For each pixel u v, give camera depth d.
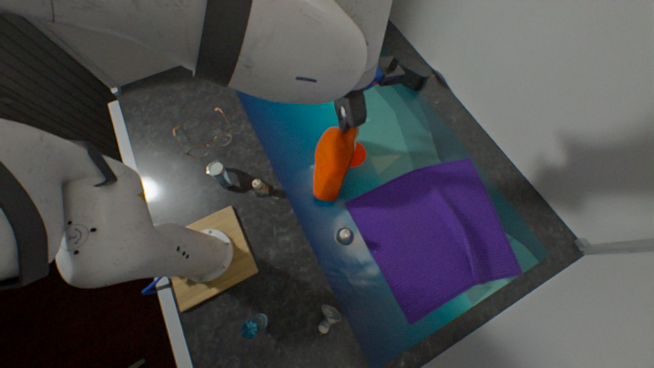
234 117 0.702
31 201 0.206
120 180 0.313
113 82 0.702
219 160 0.654
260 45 0.142
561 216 0.609
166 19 0.128
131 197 0.315
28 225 0.200
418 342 0.514
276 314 0.528
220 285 0.539
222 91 0.733
